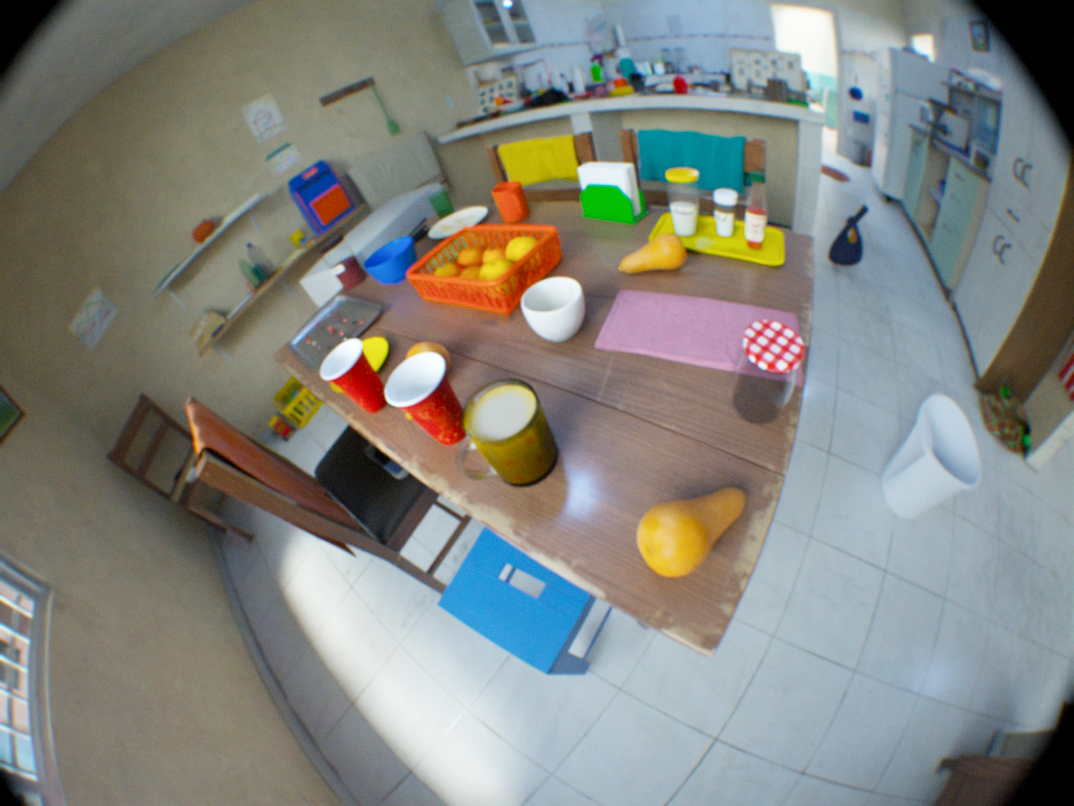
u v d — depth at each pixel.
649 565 0.282
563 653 0.551
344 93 1.420
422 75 1.717
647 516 0.284
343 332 0.767
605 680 0.806
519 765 0.707
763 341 0.288
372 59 1.401
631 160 0.809
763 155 0.553
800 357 0.263
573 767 0.669
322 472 0.951
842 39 1.021
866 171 1.990
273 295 1.738
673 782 0.558
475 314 0.631
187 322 1.358
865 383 0.983
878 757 0.305
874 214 1.537
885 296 1.143
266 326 1.774
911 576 0.569
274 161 1.365
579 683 0.822
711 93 1.068
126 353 1.093
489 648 0.955
